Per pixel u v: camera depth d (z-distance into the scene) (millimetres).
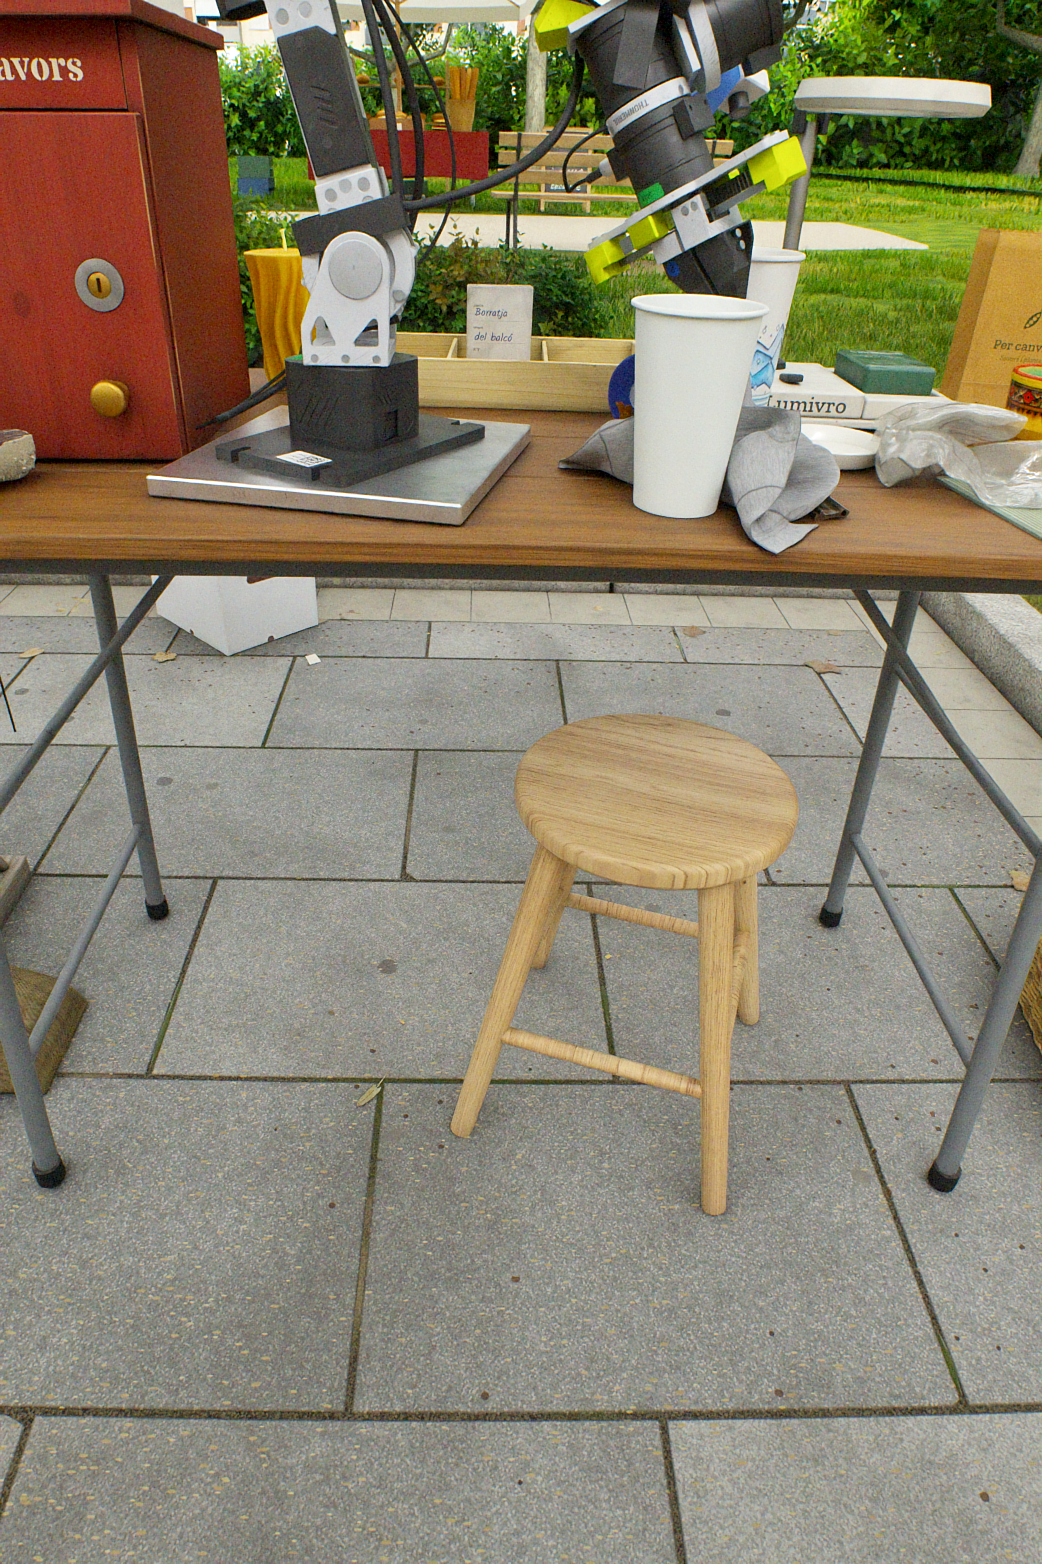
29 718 1956
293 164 25730
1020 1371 944
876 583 701
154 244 672
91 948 1412
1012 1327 981
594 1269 1028
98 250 671
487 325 973
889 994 1377
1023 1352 960
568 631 2360
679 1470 868
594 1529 828
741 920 1185
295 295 935
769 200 13994
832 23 37973
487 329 975
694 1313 990
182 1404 903
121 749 1280
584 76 23002
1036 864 882
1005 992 951
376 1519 830
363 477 677
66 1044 1255
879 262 7306
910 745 1955
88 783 1768
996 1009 966
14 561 683
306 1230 1057
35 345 706
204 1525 822
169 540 626
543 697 2080
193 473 687
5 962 924
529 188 13770
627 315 5435
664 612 2467
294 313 944
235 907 1496
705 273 668
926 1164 1143
